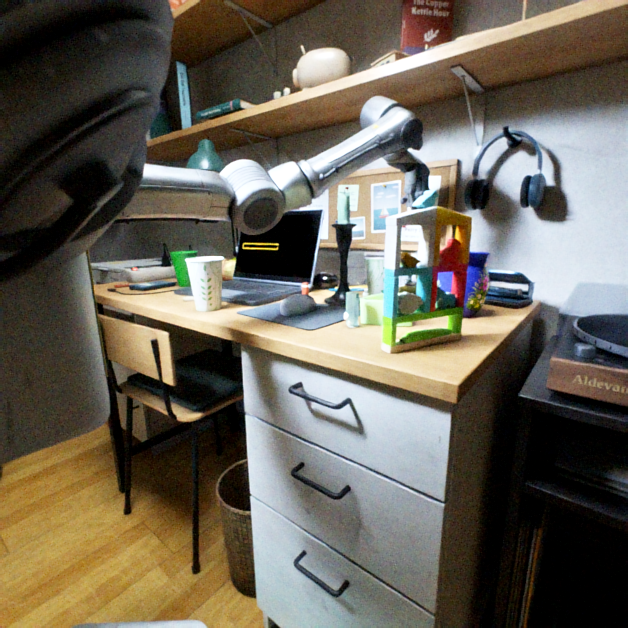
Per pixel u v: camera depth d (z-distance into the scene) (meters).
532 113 0.822
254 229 0.668
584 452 0.647
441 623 0.549
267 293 0.920
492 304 0.803
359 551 0.592
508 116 0.852
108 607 0.919
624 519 0.516
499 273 0.795
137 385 1.115
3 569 1.027
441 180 0.963
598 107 0.751
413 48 0.852
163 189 0.544
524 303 0.784
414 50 0.853
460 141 0.927
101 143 0.098
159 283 1.117
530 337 0.866
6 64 0.073
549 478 0.601
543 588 0.844
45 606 0.924
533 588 0.716
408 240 1.051
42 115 0.078
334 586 0.648
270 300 0.869
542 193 0.784
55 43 0.072
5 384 0.189
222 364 1.233
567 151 0.796
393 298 0.491
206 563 1.035
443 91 0.865
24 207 0.098
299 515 0.673
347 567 0.617
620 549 0.860
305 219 1.031
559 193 0.819
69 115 0.084
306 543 0.676
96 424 0.249
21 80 0.070
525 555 0.650
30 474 1.426
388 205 1.069
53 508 1.250
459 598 0.630
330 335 0.603
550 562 0.908
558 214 0.827
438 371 0.447
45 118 0.079
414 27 0.842
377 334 0.604
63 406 0.219
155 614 0.900
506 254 0.909
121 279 1.428
